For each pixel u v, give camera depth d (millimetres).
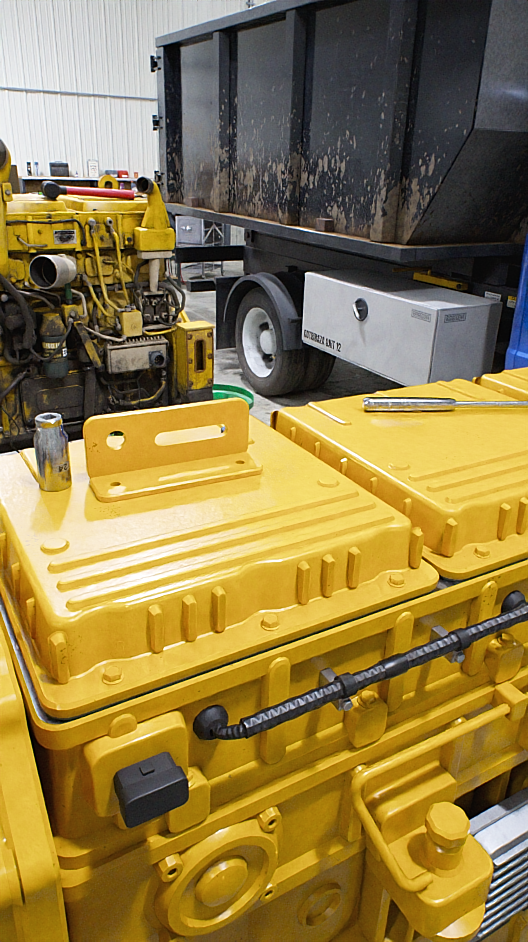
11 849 454
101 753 525
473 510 731
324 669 651
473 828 880
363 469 817
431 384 1108
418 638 709
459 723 768
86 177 10777
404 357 3663
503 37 2966
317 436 896
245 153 4793
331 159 3969
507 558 726
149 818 528
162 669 549
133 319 2785
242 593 600
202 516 681
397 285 3979
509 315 3940
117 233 2694
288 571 618
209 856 620
